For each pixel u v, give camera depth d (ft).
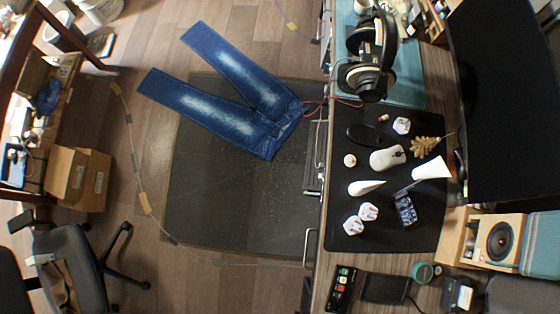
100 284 3.069
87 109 5.120
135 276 4.427
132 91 5.201
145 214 4.688
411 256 2.284
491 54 1.680
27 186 3.632
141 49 5.420
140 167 4.871
